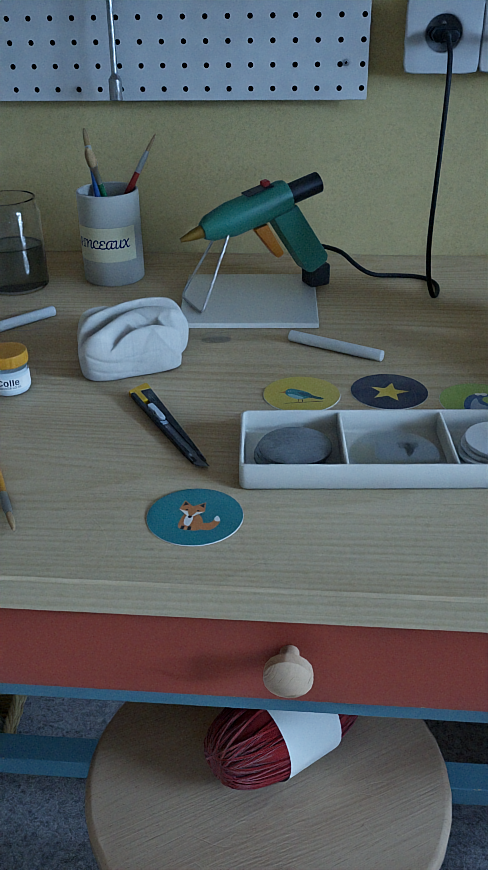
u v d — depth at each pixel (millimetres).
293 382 782
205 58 975
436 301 948
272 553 568
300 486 629
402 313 920
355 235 1085
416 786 734
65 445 694
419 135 1018
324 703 622
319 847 687
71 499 627
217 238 898
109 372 784
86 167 1074
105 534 590
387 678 600
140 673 621
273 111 1019
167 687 626
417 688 603
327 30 948
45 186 1091
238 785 698
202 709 811
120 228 975
